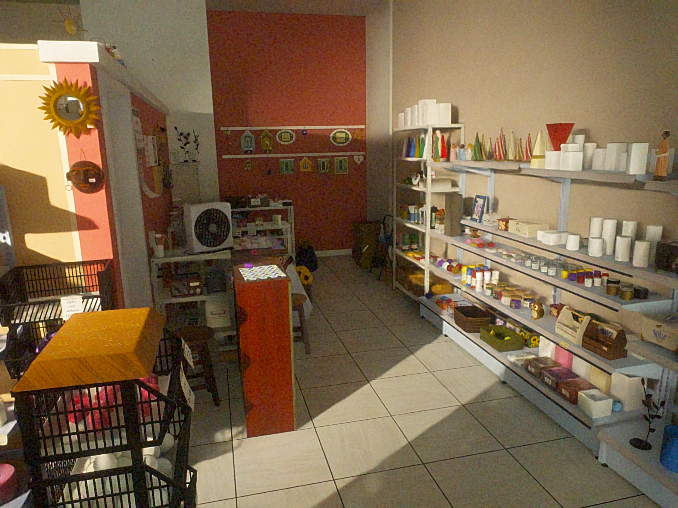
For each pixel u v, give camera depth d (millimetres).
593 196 3102
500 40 3952
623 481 2481
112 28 5527
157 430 1240
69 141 2239
